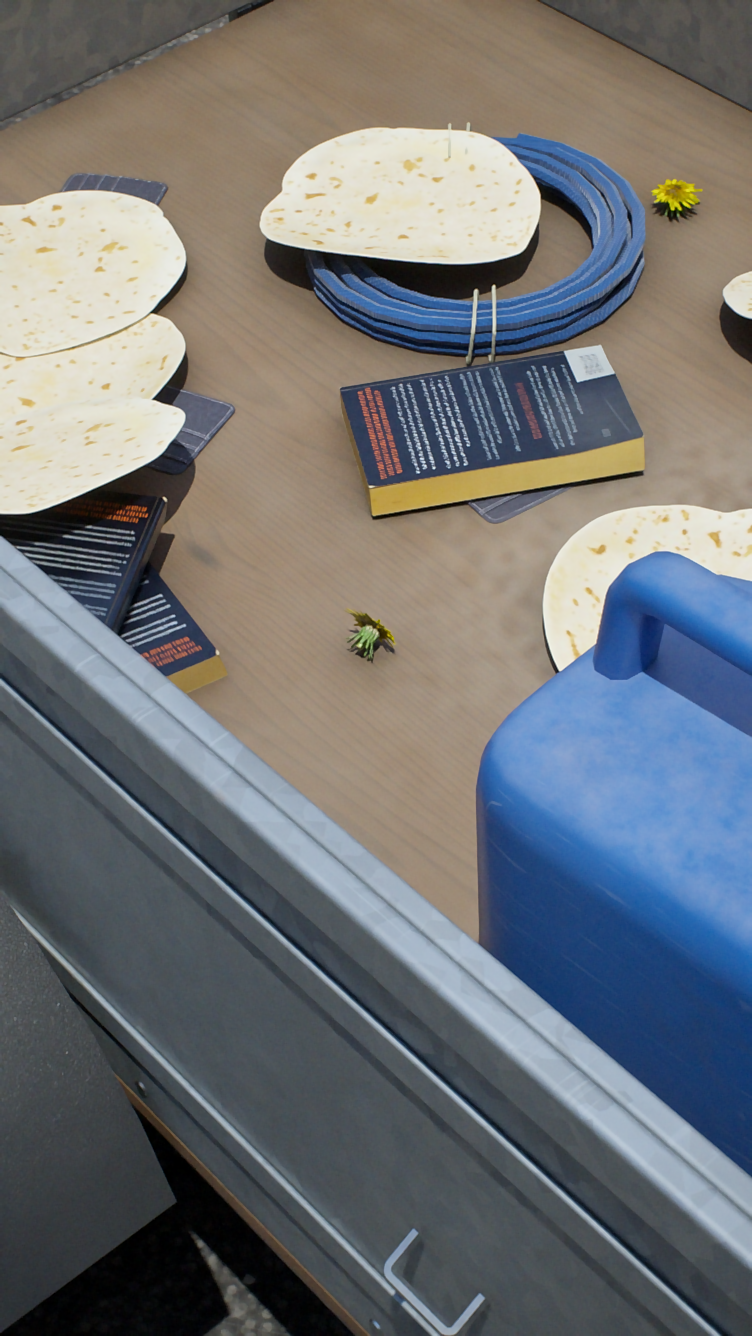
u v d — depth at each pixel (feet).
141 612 4.689
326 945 2.967
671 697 3.433
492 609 4.744
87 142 6.002
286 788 2.884
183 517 4.982
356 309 5.359
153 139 5.998
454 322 5.256
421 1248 3.256
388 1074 3.024
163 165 5.913
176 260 5.552
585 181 5.610
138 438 4.873
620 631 3.384
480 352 5.299
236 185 5.837
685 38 6.007
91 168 5.919
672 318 5.382
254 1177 3.637
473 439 4.990
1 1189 3.724
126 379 5.263
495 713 4.543
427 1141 3.037
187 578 4.849
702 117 5.953
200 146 5.966
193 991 3.458
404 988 2.722
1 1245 3.733
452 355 5.324
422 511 4.960
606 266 5.382
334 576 4.833
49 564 4.685
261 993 3.238
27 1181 3.746
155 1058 3.728
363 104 6.067
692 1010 3.279
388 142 5.739
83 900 3.646
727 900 3.176
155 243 5.626
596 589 4.713
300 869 2.792
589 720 3.413
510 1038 2.602
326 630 4.724
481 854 3.535
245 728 4.546
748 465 5.015
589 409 5.035
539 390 5.099
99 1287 4.858
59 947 3.872
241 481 5.054
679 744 3.364
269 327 5.428
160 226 5.669
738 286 5.370
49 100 8.041
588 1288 2.869
